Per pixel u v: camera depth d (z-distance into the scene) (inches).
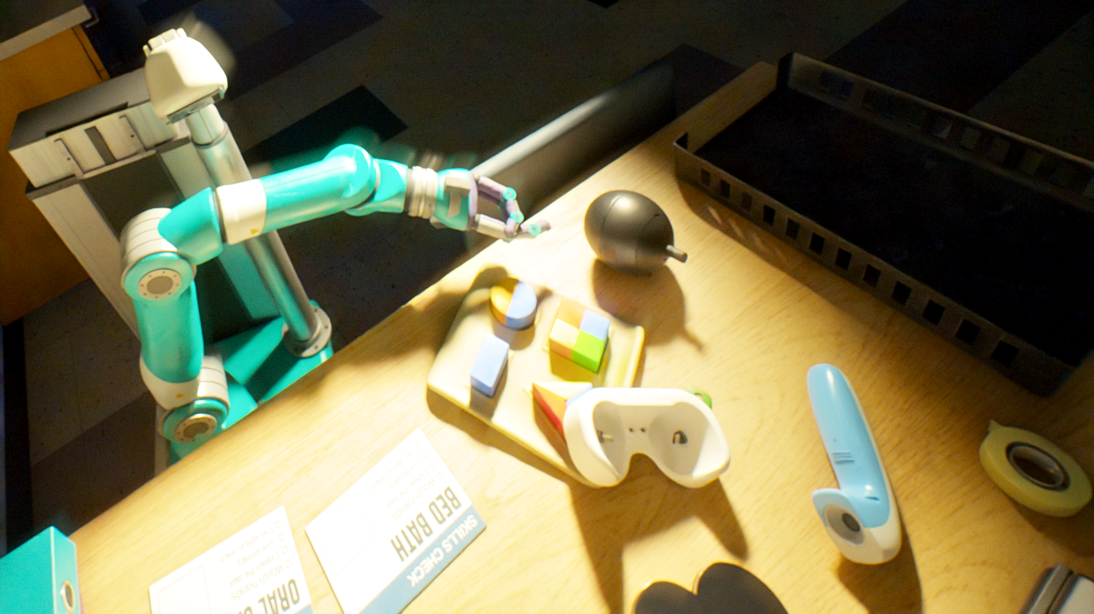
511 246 31.00
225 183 32.40
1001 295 23.42
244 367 41.00
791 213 26.08
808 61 32.51
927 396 21.72
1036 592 17.10
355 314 60.41
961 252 24.99
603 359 25.27
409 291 60.80
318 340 40.81
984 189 26.73
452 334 27.62
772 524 20.18
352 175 29.10
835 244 24.91
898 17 71.77
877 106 30.41
